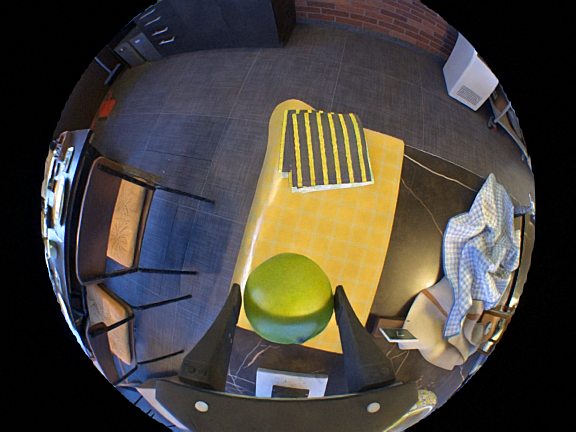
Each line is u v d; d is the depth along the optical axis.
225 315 0.121
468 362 0.319
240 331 0.409
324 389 0.355
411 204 0.409
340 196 0.425
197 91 1.368
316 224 0.423
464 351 0.290
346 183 0.423
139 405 1.047
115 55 1.242
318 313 0.133
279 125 0.476
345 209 0.421
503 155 1.066
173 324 1.160
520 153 1.025
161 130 1.355
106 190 0.511
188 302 1.170
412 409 0.228
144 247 1.247
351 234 0.413
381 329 0.350
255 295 0.140
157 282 1.206
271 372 0.376
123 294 1.223
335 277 0.406
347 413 0.058
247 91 1.318
